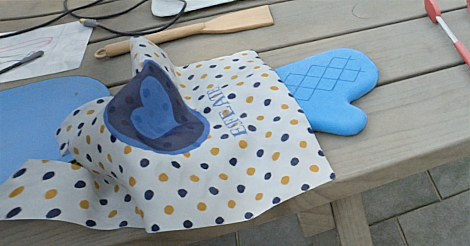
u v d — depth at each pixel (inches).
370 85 24.21
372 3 32.40
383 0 32.75
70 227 17.50
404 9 31.74
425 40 28.65
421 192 53.14
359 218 24.40
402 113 23.33
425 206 51.92
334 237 31.76
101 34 29.18
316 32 29.35
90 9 31.93
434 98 24.26
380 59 27.02
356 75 24.46
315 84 23.85
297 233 48.72
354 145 21.57
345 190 20.54
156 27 30.14
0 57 26.95
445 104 23.88
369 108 23.62
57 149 20.18
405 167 21.30
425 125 22.64
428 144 21.63
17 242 17.23
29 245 17.07
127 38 28.78
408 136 22.04
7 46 27.93
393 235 48.67
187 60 26.89
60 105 22.67
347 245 24.38
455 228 49.40
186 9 30.61
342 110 22.26
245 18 30.03
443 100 24.14
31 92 23.07
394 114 23.27
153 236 17.53
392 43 28.37
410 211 51.38
